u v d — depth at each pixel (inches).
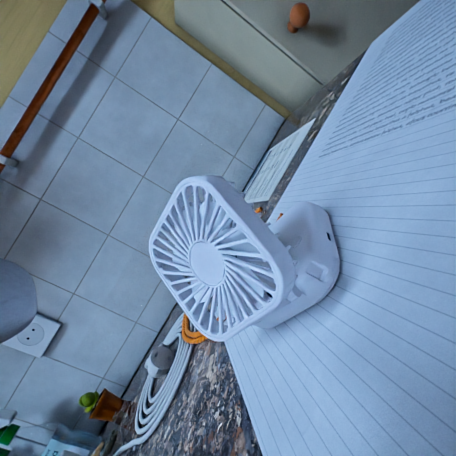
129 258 21.15
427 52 7.59
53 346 20.61
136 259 21.27
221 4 16.31
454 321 3.43
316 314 5.88
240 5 15.97
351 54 17.82
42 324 19.92
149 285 21.70
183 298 6.85
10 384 20.25
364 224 6.04
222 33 18.58
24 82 18.42
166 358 13.91
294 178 12.20
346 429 3.93
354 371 4.30
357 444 3.69
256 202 16.31
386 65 9.68
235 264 5.70
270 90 21.71
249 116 22.00
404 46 9.18
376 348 4.18
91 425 21.87
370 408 3.78
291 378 5.50
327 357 4.95
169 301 22.19
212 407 7.81
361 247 5.72
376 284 4.84
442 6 8.23
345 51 17.70
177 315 19.46
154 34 19.84
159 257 7.30
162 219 6.30
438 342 3.46
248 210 5.11
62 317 20.53
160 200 21.19
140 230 21.10
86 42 18.96
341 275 5.82
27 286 2.32
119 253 20.94
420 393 3.34
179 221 6.49
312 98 17.75
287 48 16.85
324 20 17.18
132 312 21.63
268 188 15.35
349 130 9.53
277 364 6.16
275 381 5.90
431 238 4.34
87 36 18.94
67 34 18.67
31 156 18.97
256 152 22.45
